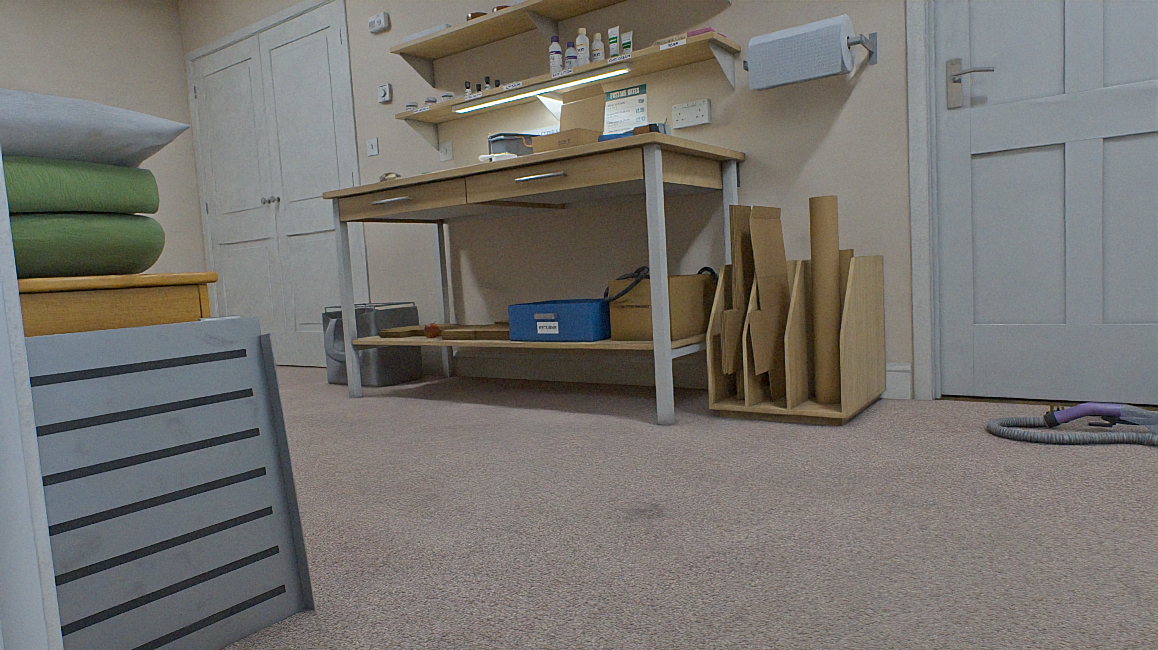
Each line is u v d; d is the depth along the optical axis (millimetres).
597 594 1109
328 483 1815
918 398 2384
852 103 2422
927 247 2325
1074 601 999
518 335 2592
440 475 1826
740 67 2632
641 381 2996
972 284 2323
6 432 491
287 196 4352
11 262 498
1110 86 2078
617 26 2701
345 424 2556
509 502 1578
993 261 2293
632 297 2370
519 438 2178
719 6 2654
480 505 1570
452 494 1661
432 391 3174
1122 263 2104
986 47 2245
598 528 1389
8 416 492
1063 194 2169
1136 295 2093
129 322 1120
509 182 2494
